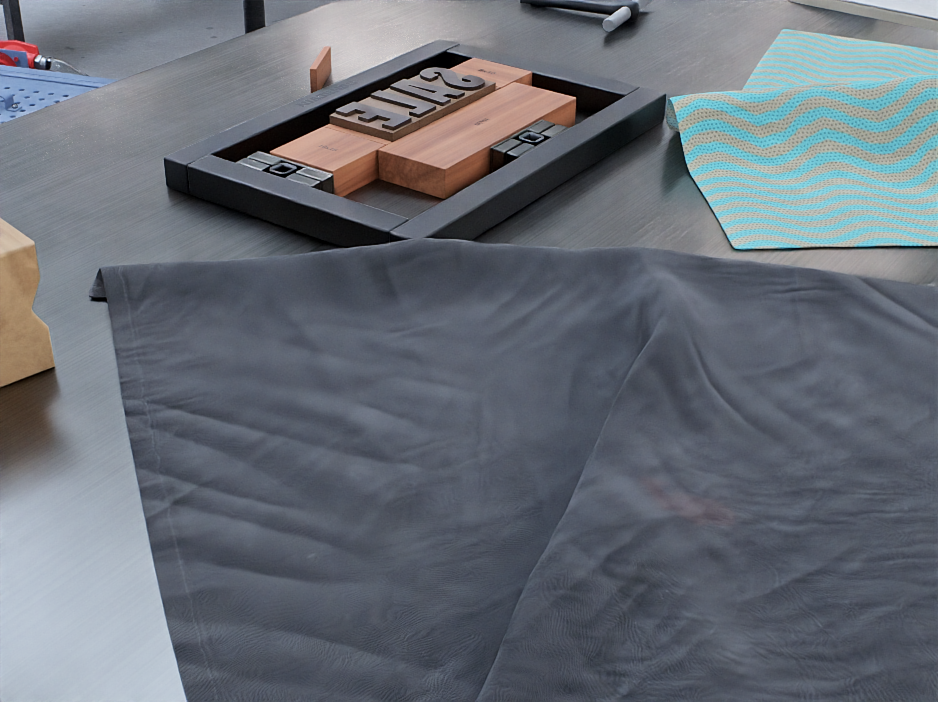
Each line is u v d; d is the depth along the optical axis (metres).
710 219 0.656
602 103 0.768
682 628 0.395
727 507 0.453
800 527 0.449
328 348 0.543
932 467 0.479
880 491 0.466
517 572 0.427
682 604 0.404
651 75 0.833
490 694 0.371
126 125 0.749
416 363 0.534
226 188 0.652
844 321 0.567
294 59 0.848
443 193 0.669
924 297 0.583
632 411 0.479
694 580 0.415
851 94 0.709
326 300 0.572
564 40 0.889
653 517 0.433
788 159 0.706
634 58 0.861
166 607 0.410
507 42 0.884
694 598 0.408
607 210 0.663
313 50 0.864
